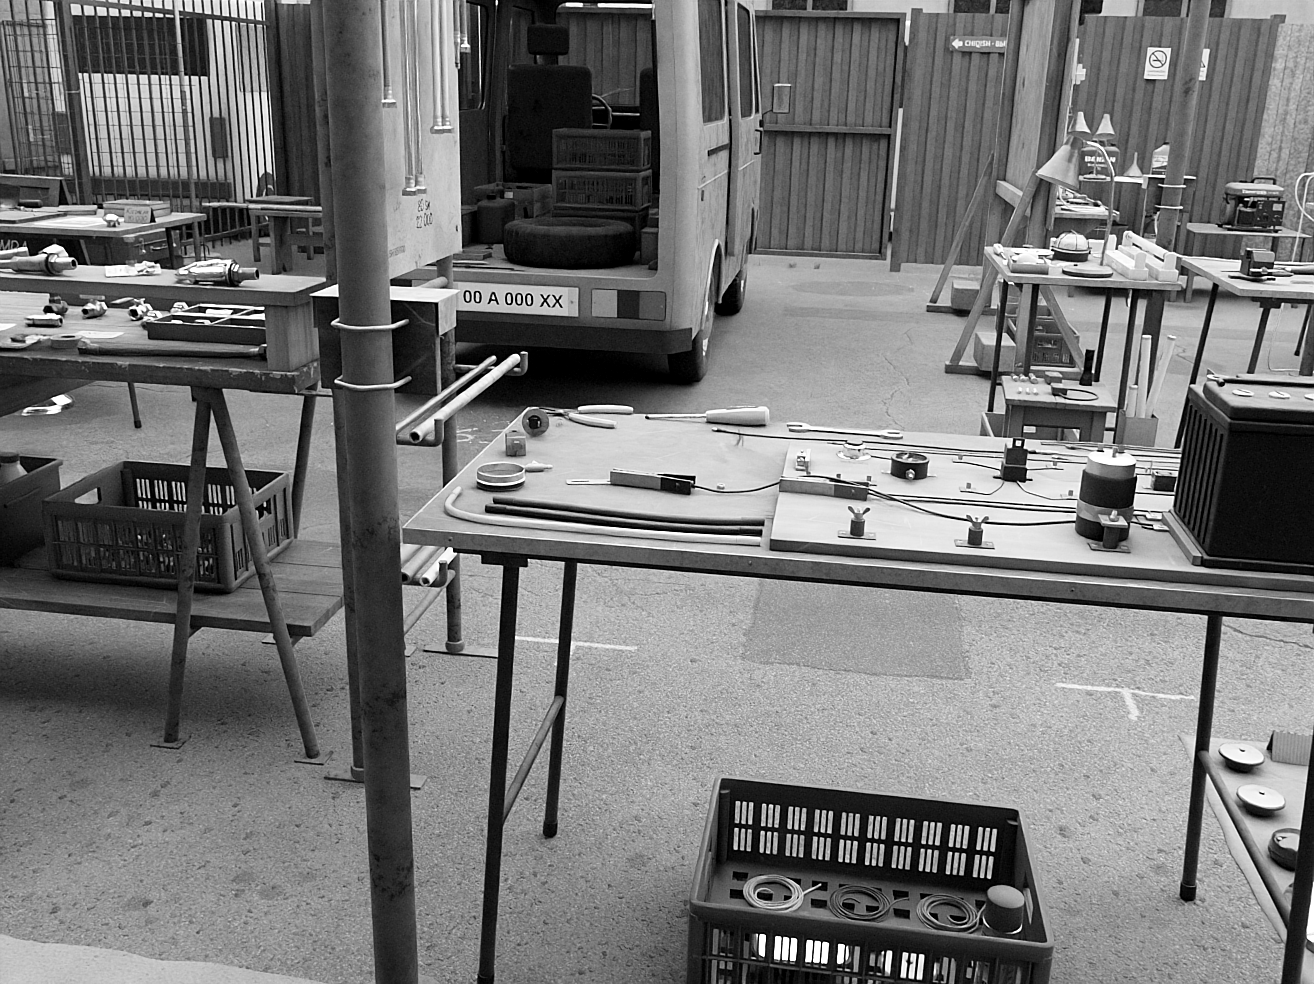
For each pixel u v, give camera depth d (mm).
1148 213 8696
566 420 1961
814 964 1776
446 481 2709
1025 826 1926
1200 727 1939
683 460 1767
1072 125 5800
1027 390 3513
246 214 9041
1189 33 4004
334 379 1508
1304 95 8317
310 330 2162
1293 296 3602
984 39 8503
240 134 8867
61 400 4782
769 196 9126
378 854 1639
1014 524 1491
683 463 1753
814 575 1411
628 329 4704
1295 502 1339
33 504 2647
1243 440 1328
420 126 2162
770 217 9170
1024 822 1936
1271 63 8292
